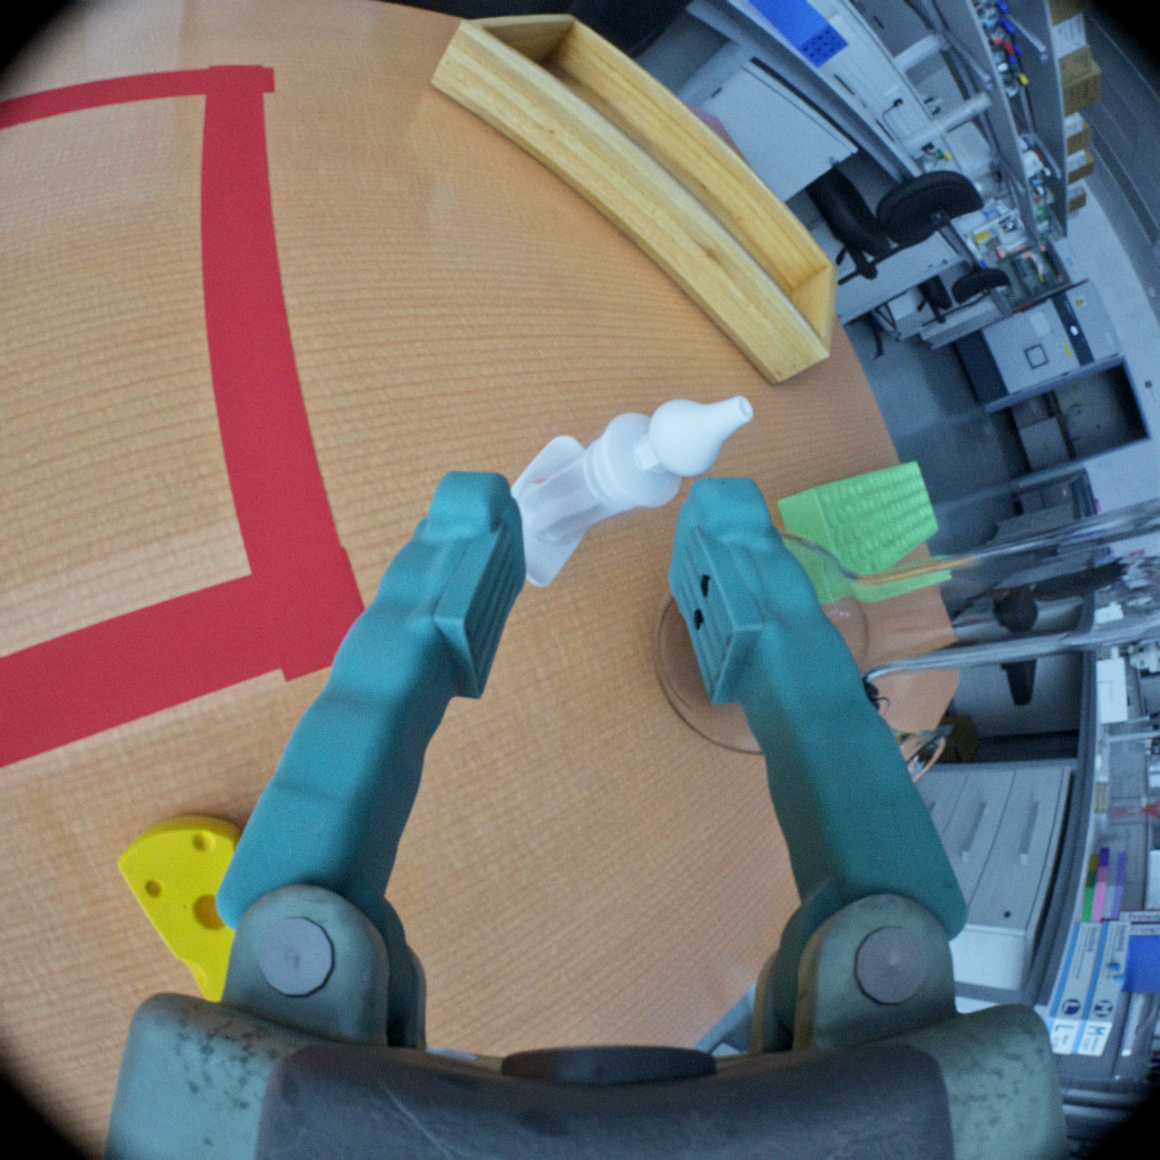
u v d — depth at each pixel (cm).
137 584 12.0
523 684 18.7
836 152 97.0
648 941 19.2
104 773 10.3
